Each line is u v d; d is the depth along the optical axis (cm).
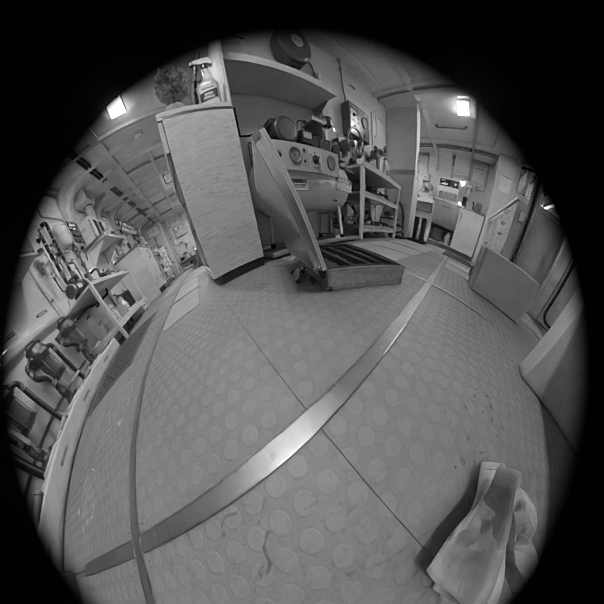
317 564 7.5
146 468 13.4
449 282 38.2
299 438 15.0
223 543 8.8
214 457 14.7
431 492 8.5
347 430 14.8
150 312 93.5
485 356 14.9
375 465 12.0
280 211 25.8
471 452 8.5
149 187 77.6
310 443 14.7
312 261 28.0
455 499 6.8
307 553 8.2
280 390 19.3
